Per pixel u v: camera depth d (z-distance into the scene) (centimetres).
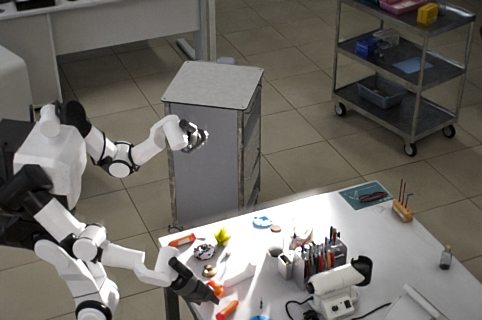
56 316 388.4
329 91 578.5
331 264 292.1
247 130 416.7
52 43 534.0
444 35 658.2
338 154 508.1
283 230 321.4
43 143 265.7
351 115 549.3
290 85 586.5
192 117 391.8
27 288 405.1
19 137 267.6
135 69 609.6
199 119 391.5
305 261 286.5
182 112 391.5
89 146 292.6
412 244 313.5
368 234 318.9
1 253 428.3
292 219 327.4
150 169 495.1
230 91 395.8
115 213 457.5
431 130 501.5
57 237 252.6
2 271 416.1
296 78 595.7
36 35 527.8
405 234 318.8
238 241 315.7
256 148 434.5
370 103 532.4
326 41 649.7
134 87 585.3
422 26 466.1
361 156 506.1
